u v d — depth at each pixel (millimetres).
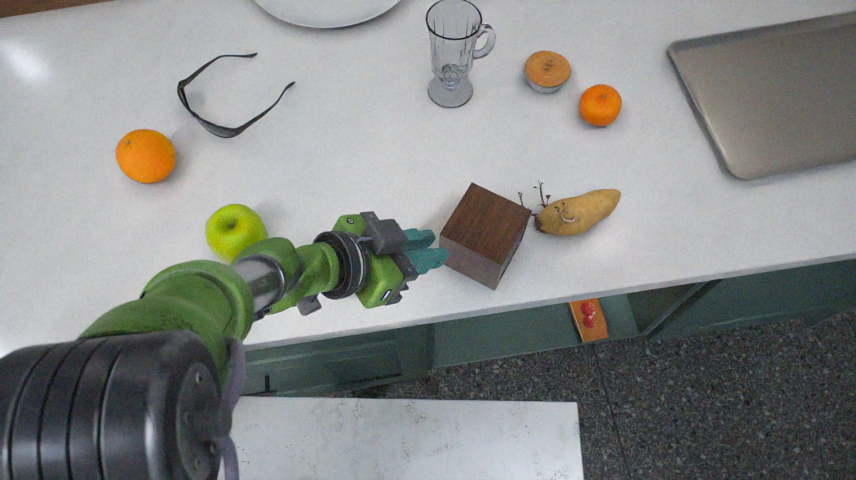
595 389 1626
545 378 1638
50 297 771
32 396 202
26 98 912
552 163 867
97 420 199
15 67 939
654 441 1568
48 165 859
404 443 679
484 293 778
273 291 458
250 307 344
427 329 1185
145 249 802
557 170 861
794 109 911
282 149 874
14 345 743
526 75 910
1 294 773
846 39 974
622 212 832
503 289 780
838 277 1286
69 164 860
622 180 855
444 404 698
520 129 893
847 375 1648
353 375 1379
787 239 815
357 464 669
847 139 887
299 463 669
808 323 1699
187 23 982
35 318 759
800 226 824
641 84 932
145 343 220
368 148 876
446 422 689
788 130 893
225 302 320
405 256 620
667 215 830
